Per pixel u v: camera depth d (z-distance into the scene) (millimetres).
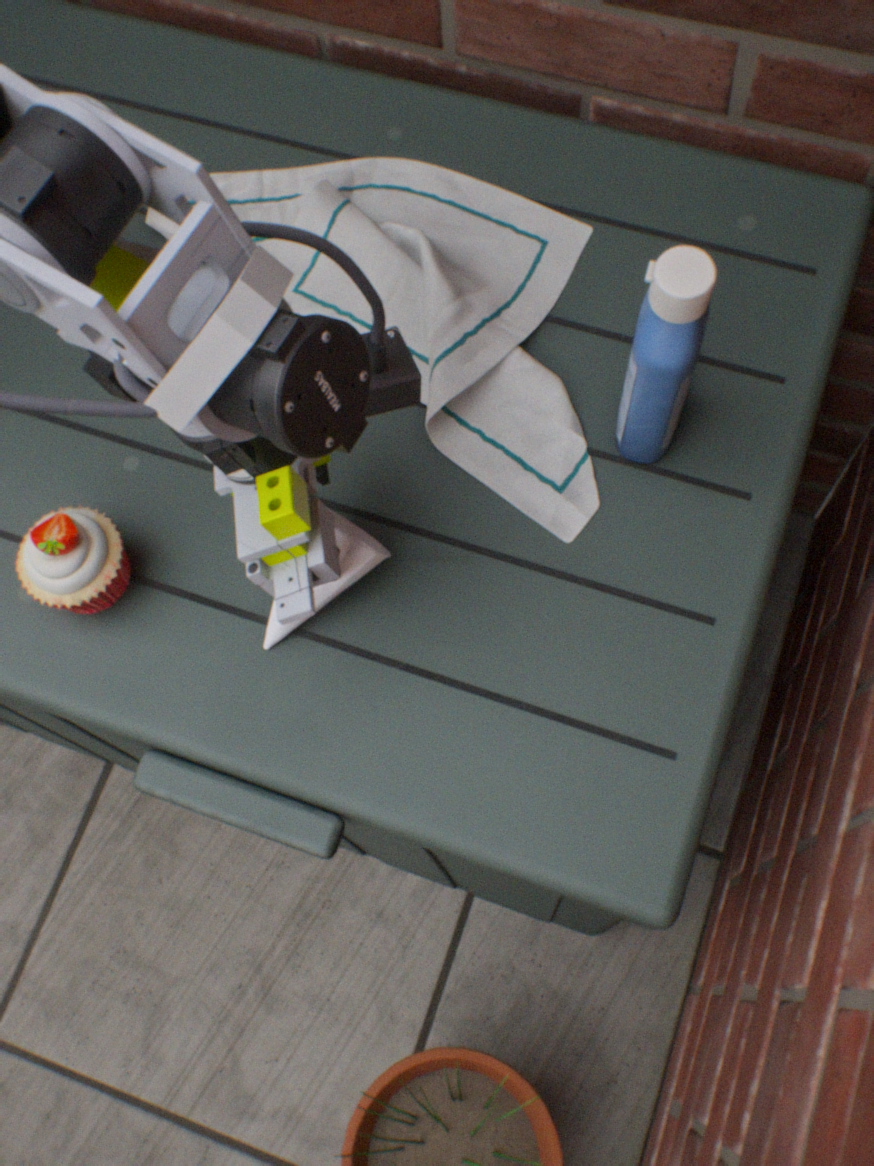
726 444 739
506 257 798
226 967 1237
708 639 696
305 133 850
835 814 759
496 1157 1028
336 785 683
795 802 919
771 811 1035
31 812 1310
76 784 1318
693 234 795
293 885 1261
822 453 1222
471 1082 1052
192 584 734
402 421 763
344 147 843
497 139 835
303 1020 1213
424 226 812
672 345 610
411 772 683
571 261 793
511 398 754
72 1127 1193
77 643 727
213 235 468
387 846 926
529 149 829
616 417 752
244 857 1275
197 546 743
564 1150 1152
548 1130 1005
